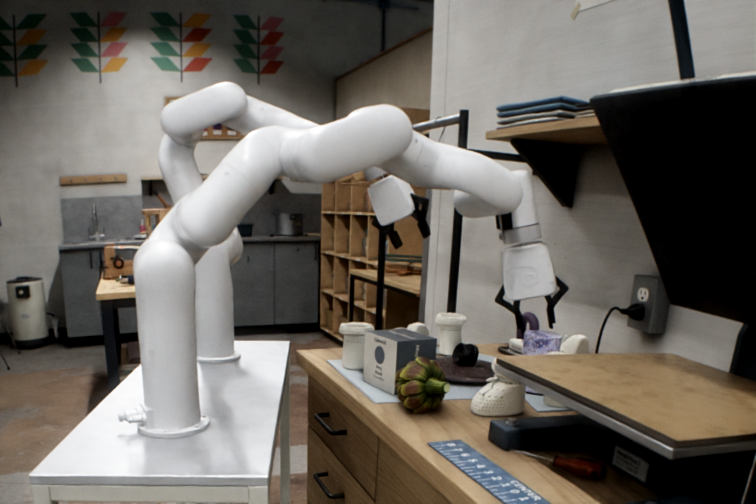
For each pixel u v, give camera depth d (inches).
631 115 30.27
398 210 55.70
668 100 27.23
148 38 194.14
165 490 36.26
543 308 67.03
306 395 159.94
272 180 37.86
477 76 71.11
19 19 179.57
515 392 43.60
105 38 190.30
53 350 211.36
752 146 24.80
